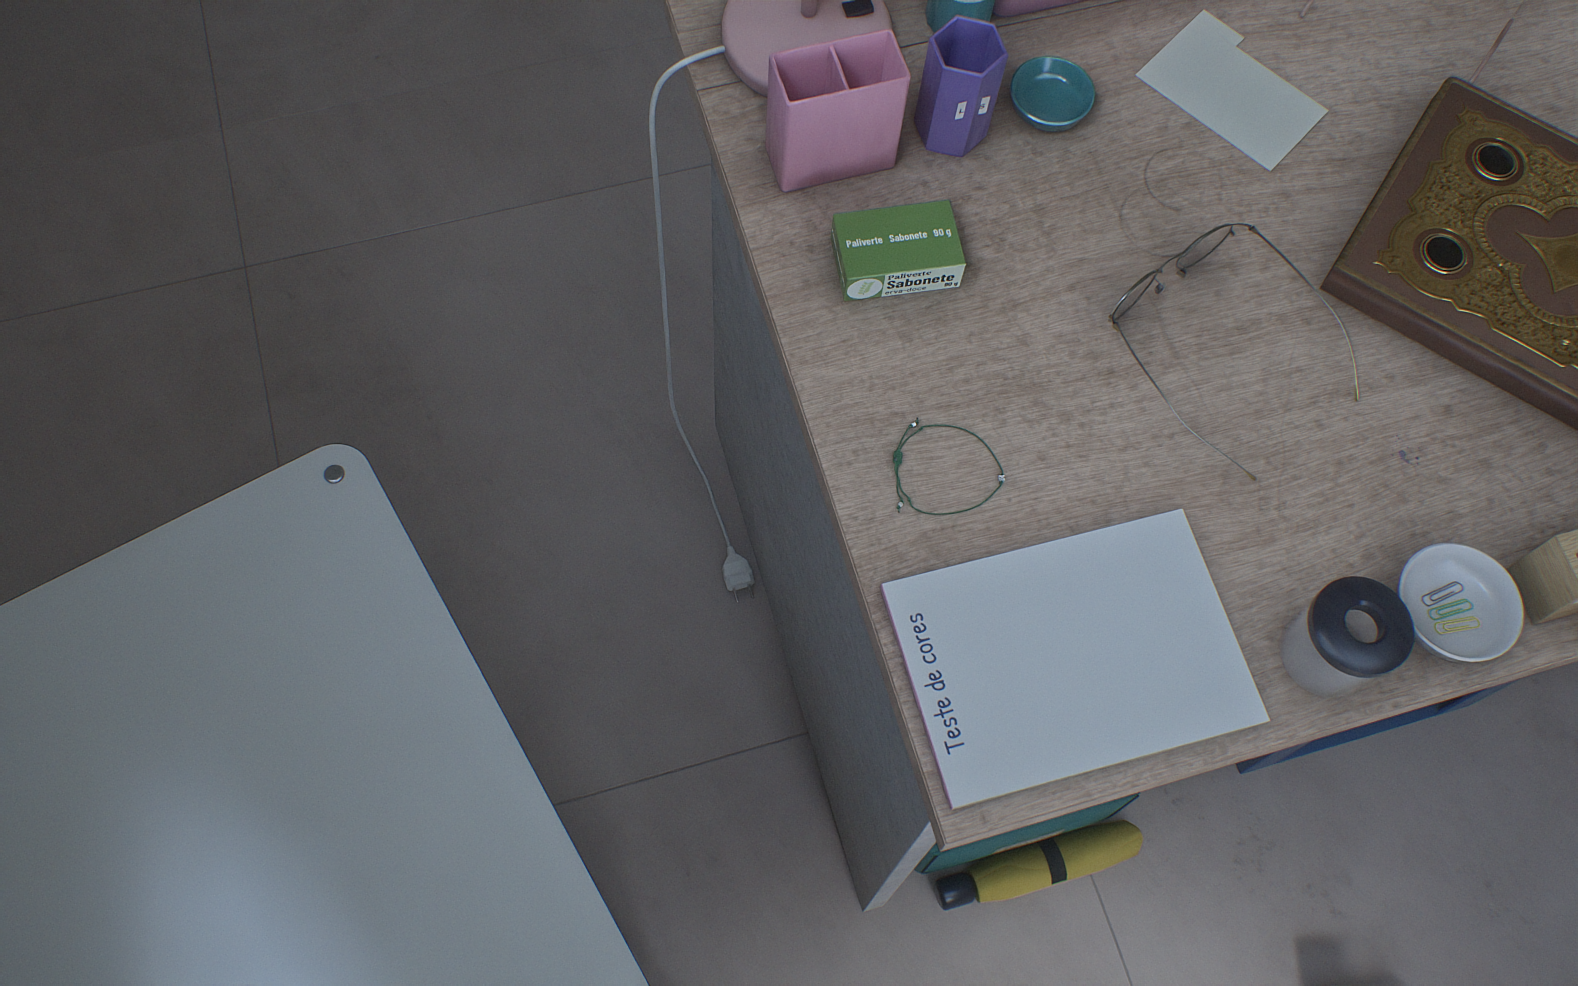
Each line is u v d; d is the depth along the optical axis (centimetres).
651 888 155.8
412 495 173.2
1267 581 92.0
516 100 197.1
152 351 179.7
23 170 189.8
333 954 69.2
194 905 69.9
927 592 90.2
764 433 137.2
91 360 178.9
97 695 73.8
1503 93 108.6
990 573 90.8
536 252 187.5
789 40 105.3
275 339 181.0
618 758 161.3
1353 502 94.5
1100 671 88.5
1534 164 103.2
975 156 104.5
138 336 180.5
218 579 76.5
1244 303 100.3
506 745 73.5
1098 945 155.1
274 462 174.3
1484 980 155.1
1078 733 86.9
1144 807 161.2
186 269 184.6
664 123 196.5
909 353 97.8
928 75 99.5
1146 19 110.3
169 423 175.8
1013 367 97.6
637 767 161.0
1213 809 161.4
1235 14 110.8
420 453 175.4
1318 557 92.8
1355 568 92.6
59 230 186.3
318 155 192.4
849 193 102.9
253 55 198.6
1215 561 92.5
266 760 72.8
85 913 69.5
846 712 130.3
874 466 94.3
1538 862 160.3
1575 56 110.4
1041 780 85.7
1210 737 87.2
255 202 189.0
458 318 183.1
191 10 201.4
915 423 95.3
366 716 73.9
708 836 158.2
